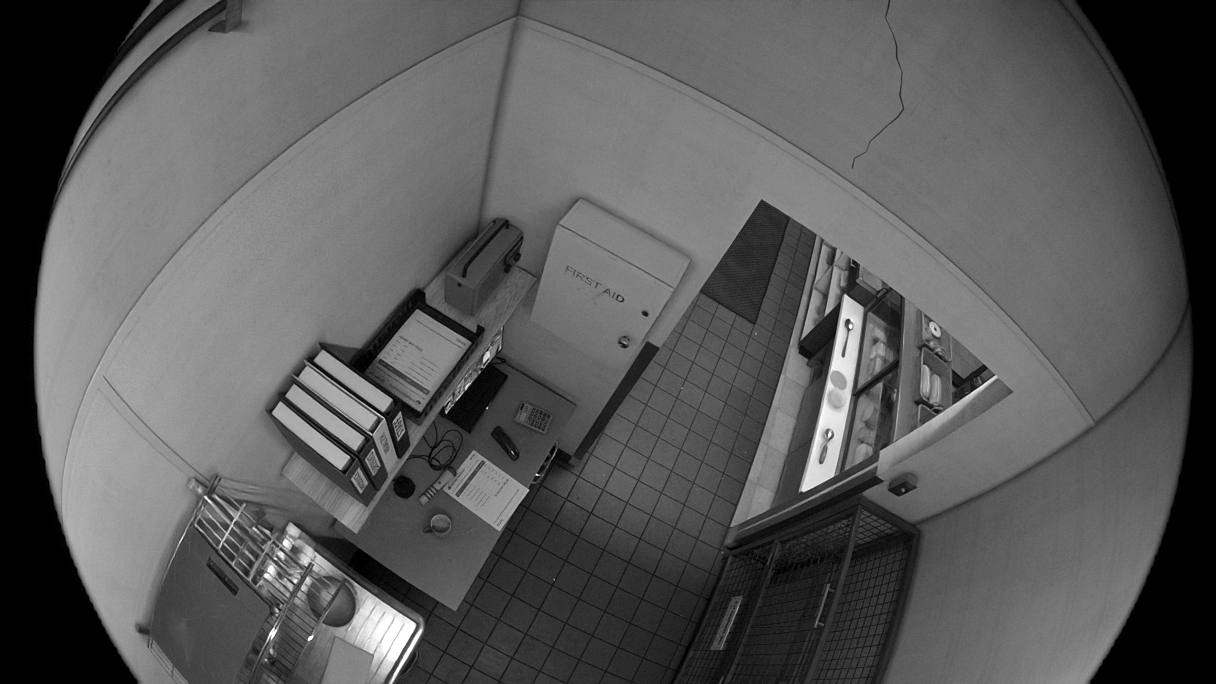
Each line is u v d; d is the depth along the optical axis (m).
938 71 0.747
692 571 2.779
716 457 3.204
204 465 0.780
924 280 1.136
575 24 1.039
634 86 1.118
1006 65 0.627
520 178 1.494
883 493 1.862
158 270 0.483
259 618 0.687
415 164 1.104
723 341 3.693
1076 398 1.049
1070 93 0.538
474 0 0.865
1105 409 0.985
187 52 0.314
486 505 1.953
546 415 2.212
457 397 1.956
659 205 1.362
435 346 1.475
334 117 0.724
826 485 2.155
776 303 4.059
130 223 0.377
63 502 0.217
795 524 2.354
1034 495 1.257
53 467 0.196
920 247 1.078
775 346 3.820
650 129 1.195
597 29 1.031
